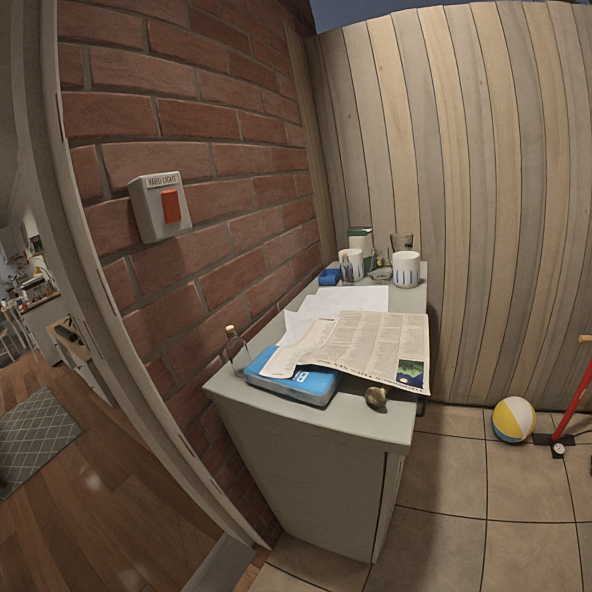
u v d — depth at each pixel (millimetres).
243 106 551
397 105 785
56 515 782
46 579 465
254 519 646
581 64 384
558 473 656
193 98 421
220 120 491
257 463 543
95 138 277
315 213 945
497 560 490
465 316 994
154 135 361
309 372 410
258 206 639
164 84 356
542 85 504
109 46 251
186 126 415
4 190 2289
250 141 591
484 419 1058
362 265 808
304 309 700
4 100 877
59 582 477
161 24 311
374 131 867
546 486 638
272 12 608
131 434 1359
